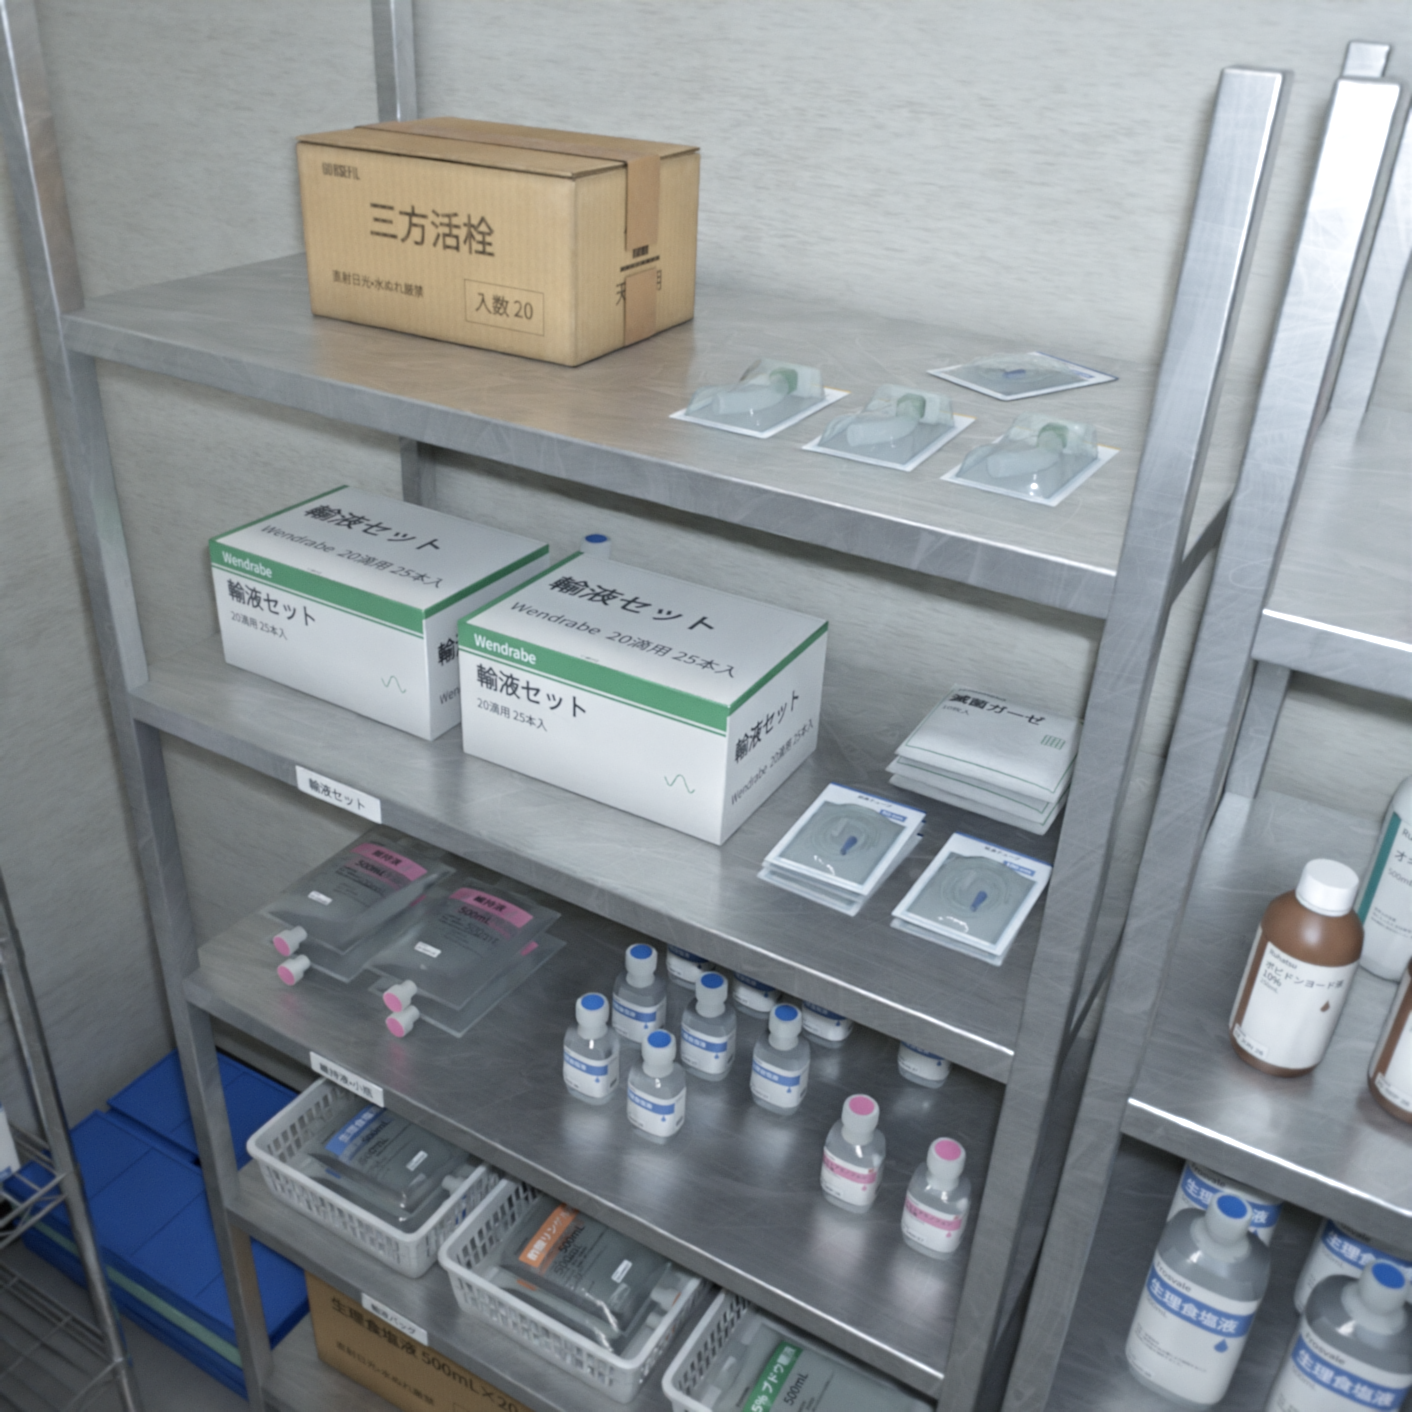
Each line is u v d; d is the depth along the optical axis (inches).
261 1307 68.22
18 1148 63.20
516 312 40.34
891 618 53.25
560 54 50.50
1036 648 50.61
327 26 55.26
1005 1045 35.87
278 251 61.65
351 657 48.09
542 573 48.24
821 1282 45.27
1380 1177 32.48
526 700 44.67
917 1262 46.13
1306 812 46.42
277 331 42.28
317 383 38.48
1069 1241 37.24
